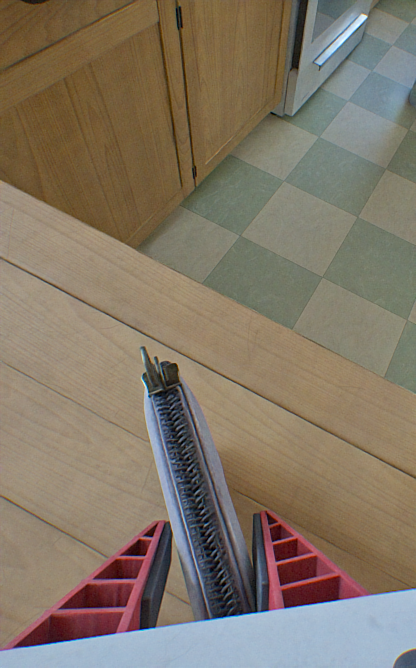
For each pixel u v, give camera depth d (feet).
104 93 2.637
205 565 0.310
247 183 4.939
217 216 4.598
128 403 0.675
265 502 0.640
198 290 0.805
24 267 0.763
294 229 4.719
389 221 5.077
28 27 1.989
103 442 0.639
